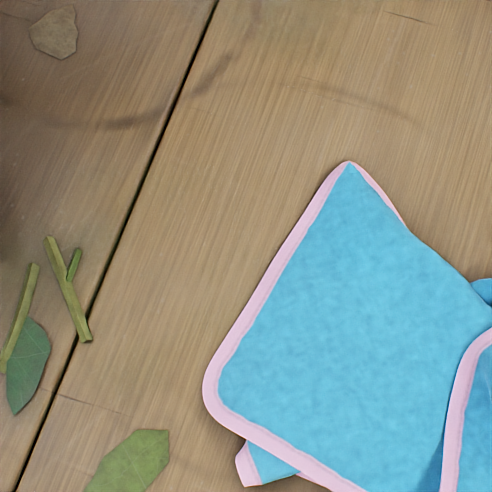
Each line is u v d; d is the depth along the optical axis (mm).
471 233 432
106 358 414
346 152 446
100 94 458
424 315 408
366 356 402
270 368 402
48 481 396
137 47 467
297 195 439
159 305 422
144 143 449
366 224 419
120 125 452
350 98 456
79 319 416
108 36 469
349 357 401
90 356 414
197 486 395
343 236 421
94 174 444
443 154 445
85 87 460
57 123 453
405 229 419
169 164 445
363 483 388
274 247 430
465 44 465
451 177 441
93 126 452
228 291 424
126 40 468
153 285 425
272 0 475
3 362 411
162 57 465
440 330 405
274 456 388
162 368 412
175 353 414
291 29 469
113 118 454
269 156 446
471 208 436
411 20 470
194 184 442
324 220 427
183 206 438
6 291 425
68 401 408
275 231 433
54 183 443
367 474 388
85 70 463
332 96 456
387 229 416
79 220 436
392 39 467
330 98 456
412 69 461
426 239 431
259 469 386
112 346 416
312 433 390
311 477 385
